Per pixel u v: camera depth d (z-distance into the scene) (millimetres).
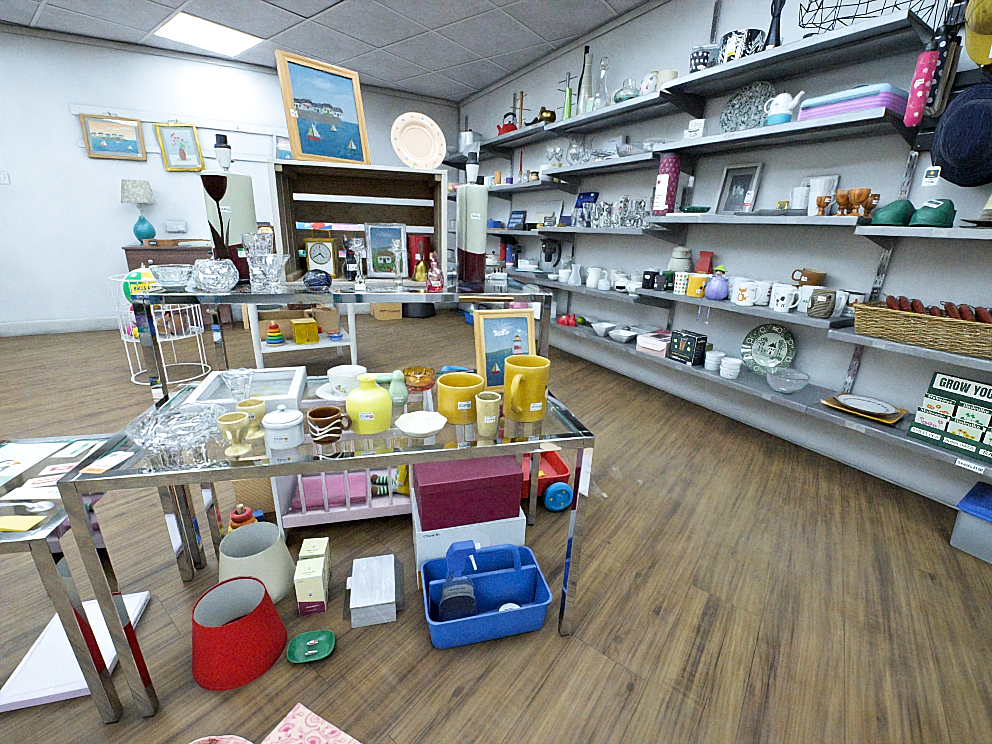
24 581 1102
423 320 4592
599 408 2438
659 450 1980
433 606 1047
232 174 1159
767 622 1090
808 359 2004
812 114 1592
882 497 1661
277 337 2534
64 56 3105
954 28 1433
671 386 2717
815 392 1877
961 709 876
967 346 1300
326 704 860
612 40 2761
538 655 987
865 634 1059
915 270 1625
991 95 1207
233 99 3705
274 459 732
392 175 1242
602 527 1439
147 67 3362
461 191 1320
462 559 952
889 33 1440
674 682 933
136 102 3391
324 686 895
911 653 1007
